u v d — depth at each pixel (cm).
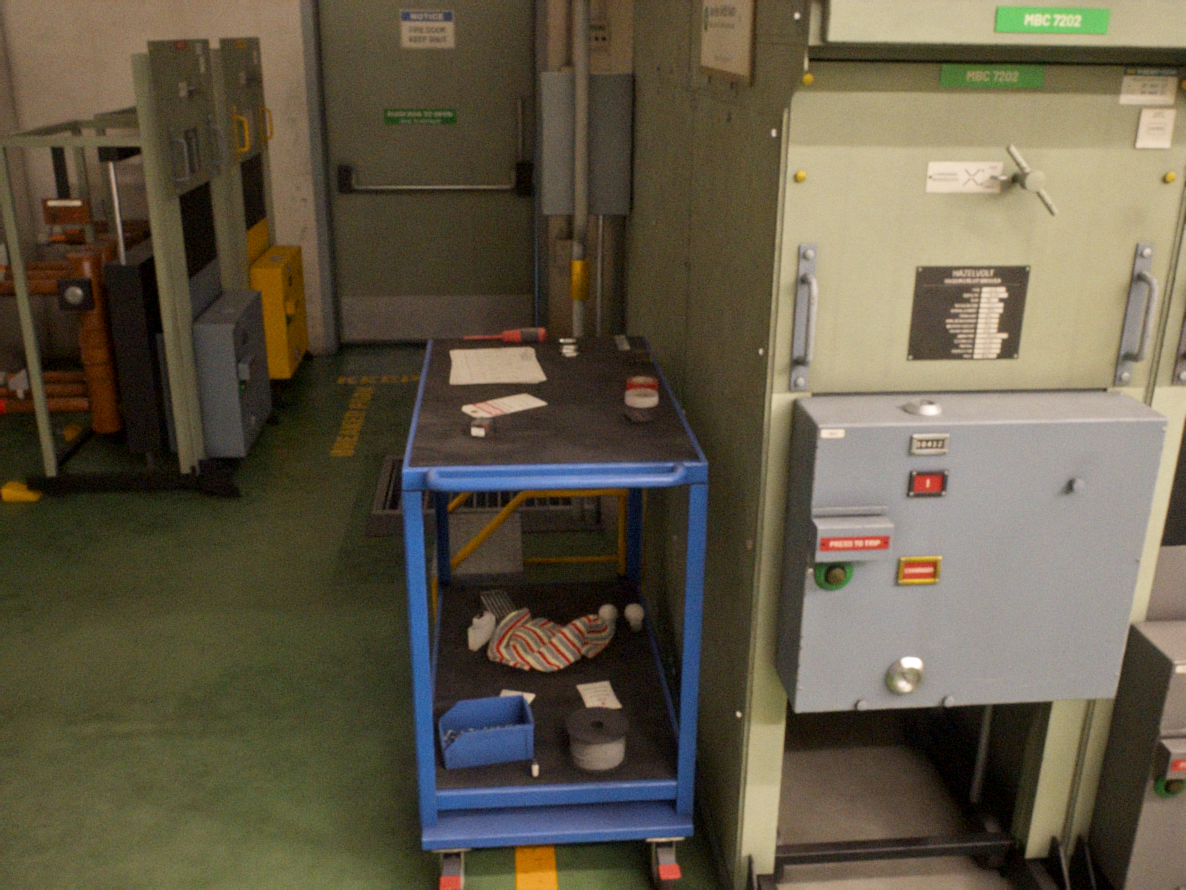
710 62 204.3
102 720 260.5
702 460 186.5
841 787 239.9
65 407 385.2
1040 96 158.1
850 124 157.1
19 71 499.2
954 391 173.0
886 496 162.7
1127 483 165.6
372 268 559.5
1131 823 190.1
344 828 226.4
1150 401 176.4
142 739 253.7
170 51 353.9
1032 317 169.4
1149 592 188.0
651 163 290.2
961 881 213.4
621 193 331.6
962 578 168.6
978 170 160.8
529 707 215.5
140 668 281.9
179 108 363.1
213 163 404.2
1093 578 170.6
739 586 191.5
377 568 335.9
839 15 140.1
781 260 162.9
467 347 249.9
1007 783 227.0
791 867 216.7
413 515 183.5
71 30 495.4
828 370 169.3
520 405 211.2
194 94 381.7
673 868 201.9
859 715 265.4
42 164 513.5
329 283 543.5
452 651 249.0
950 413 163.3
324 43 521.8
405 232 554.9
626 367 236.3
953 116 158.0
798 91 154.9
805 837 224.9
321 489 392.8
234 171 438.8
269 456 422.4
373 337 571.3
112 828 225.3
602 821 206.8
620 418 205.3
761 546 179.0
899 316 167.4
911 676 172.4
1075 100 158.7
